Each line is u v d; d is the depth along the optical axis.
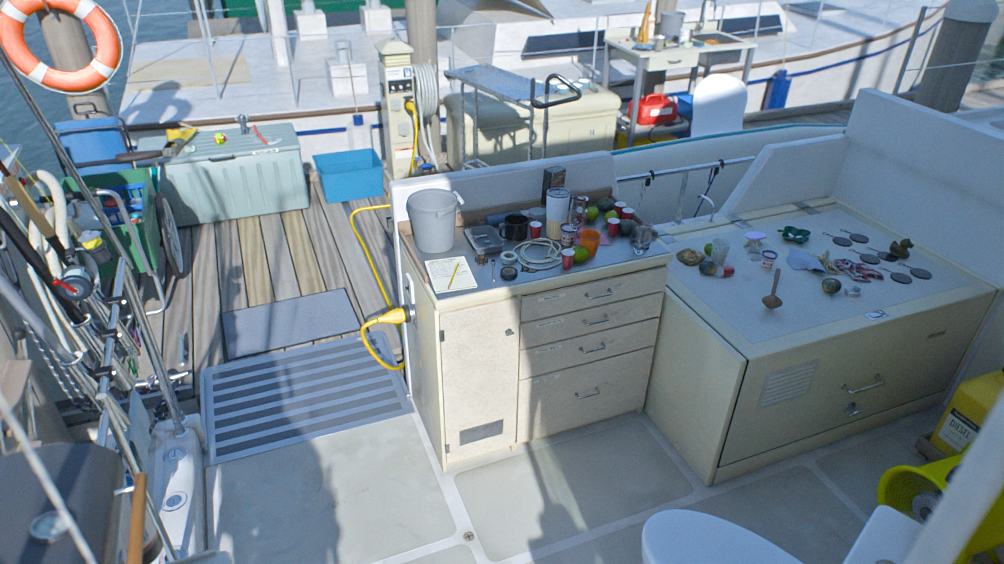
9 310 2.615
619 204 2.709
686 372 2.595
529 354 2.478
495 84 4.104
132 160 3.835
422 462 2.717
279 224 4.422
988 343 2.836
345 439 2.815
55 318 2.705
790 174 3.231
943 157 2.839
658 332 2.732
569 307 2.429
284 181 4.427
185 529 2.254
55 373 2.590
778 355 2.329
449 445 2.572
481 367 2.418
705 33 5.463
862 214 3.246
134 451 1.948
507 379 2.504
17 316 2.639
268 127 4.592
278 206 4.502
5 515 1.071
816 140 3.209
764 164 3.131
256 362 3.220
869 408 2.805
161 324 3.469
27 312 1.580
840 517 2.529
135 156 3.836
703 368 2.481
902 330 2.567
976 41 3.408
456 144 4.940
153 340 2.440
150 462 2.496
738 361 2.281
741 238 3.005
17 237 1.652
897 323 2.525
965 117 3.570
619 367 2.719
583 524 2.480
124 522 1.224
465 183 2.565
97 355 1.889
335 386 3.085
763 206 3.278
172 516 2.297
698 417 2.579
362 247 4.265
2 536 1.039
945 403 3.061
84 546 0.706
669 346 2.674
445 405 2.450
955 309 2.639
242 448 2.755
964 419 2.575
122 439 1.769
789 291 2.641
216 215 4.372
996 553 2.410
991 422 0.613
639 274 2.478
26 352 1.507
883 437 2.887
